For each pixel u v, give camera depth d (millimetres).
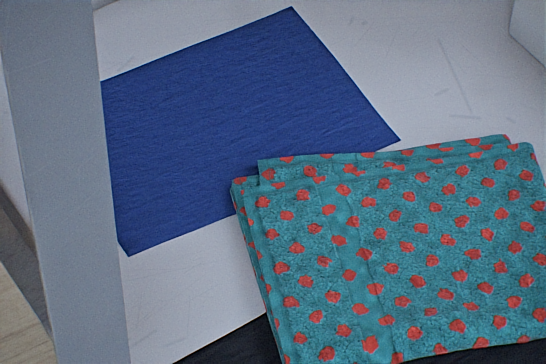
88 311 662
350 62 1087
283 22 1113
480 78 1079
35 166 570
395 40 1103
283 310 924
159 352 920
